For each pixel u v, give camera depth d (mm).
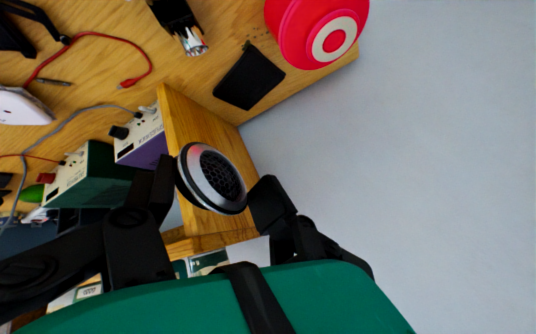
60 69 238
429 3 328
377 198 292
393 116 310
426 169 272
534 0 262
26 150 346
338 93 367
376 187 296
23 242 610
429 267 245
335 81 376
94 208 503
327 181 334
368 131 323
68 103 284
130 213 56
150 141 295
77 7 189
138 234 52
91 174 328
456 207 247
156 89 292
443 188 258
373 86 338
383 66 339
